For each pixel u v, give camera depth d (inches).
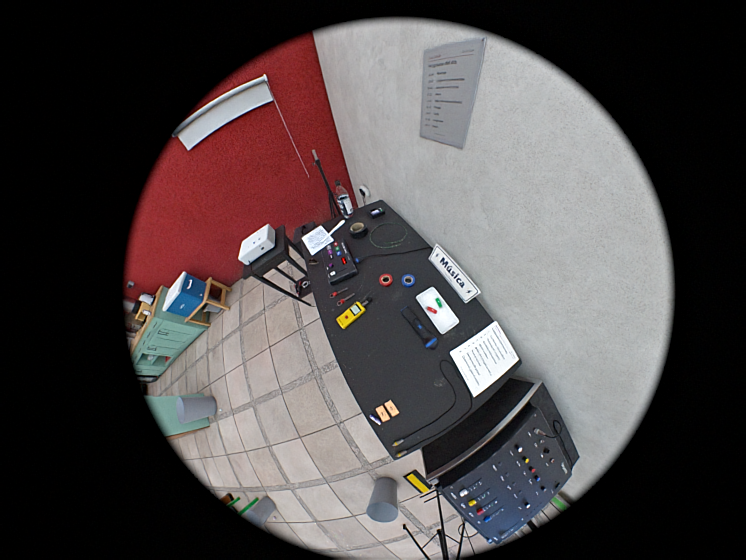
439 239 27.98
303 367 44.07
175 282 27.93
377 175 35.02
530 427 9.80
